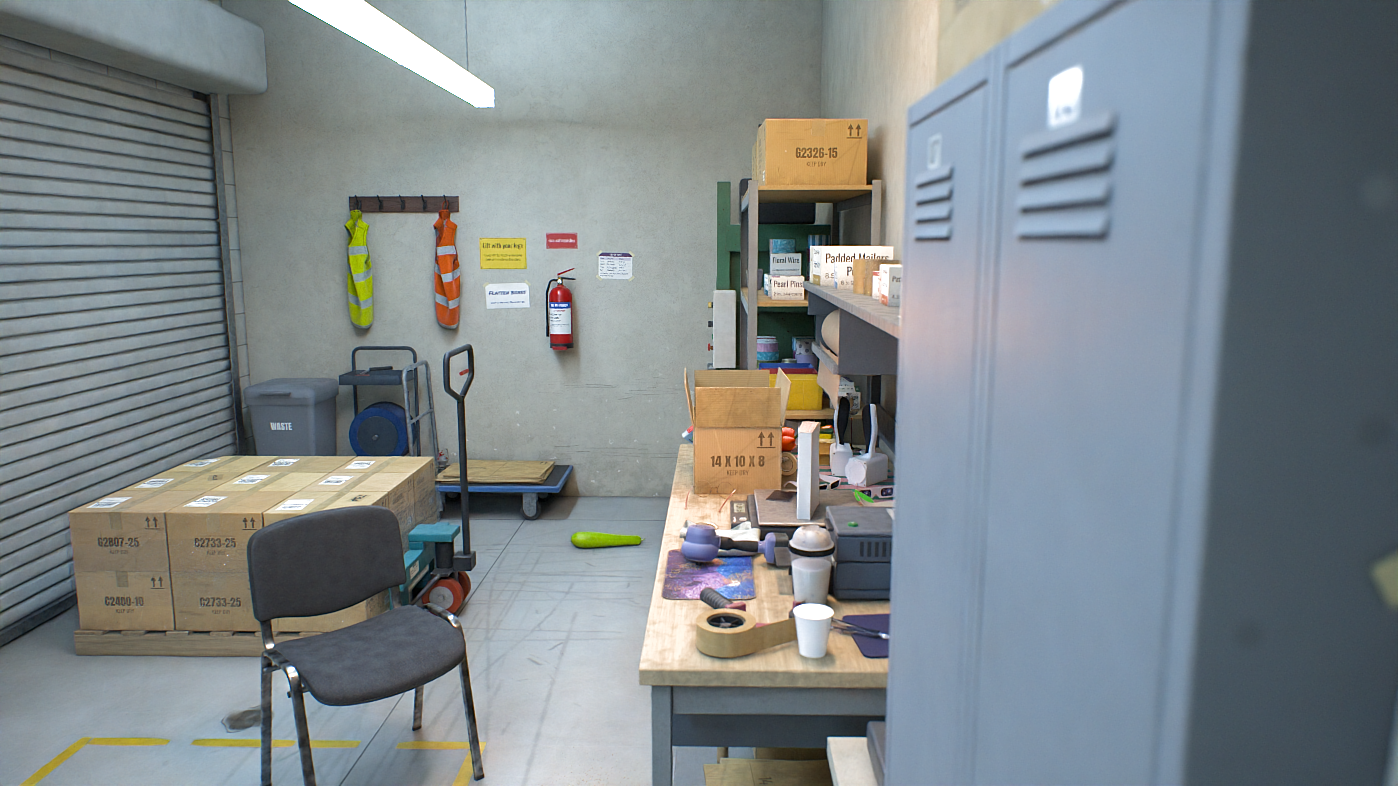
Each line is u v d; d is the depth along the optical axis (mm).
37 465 4083
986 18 710
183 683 3544
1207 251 350
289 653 2699
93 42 4060
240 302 5957
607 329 5976
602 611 4229
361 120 5813
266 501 3849
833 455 3054
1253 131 331
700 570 2184
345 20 3075
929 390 807
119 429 4666
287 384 5635
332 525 2975
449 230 5792
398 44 3638
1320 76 328
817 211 5829
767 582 2114
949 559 736
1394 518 351
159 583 3745
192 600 3751
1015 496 574
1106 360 440
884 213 3530
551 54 5723
